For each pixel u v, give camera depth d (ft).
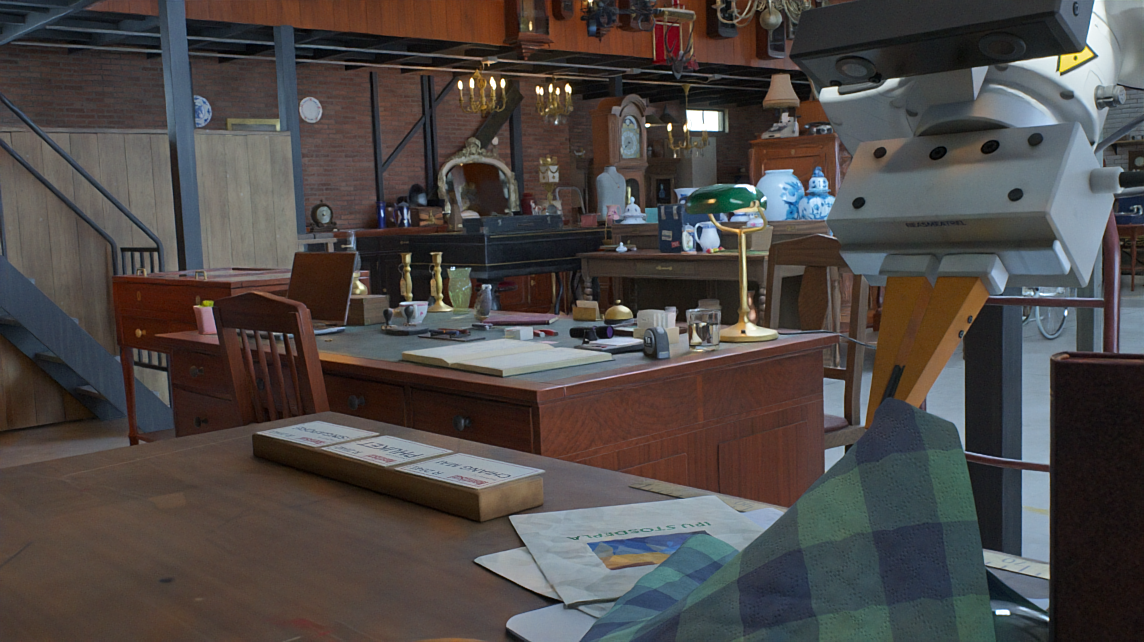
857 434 10.828
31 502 2.925
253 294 8.735
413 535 2.491
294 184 25.822
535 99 39.401
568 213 40.727
